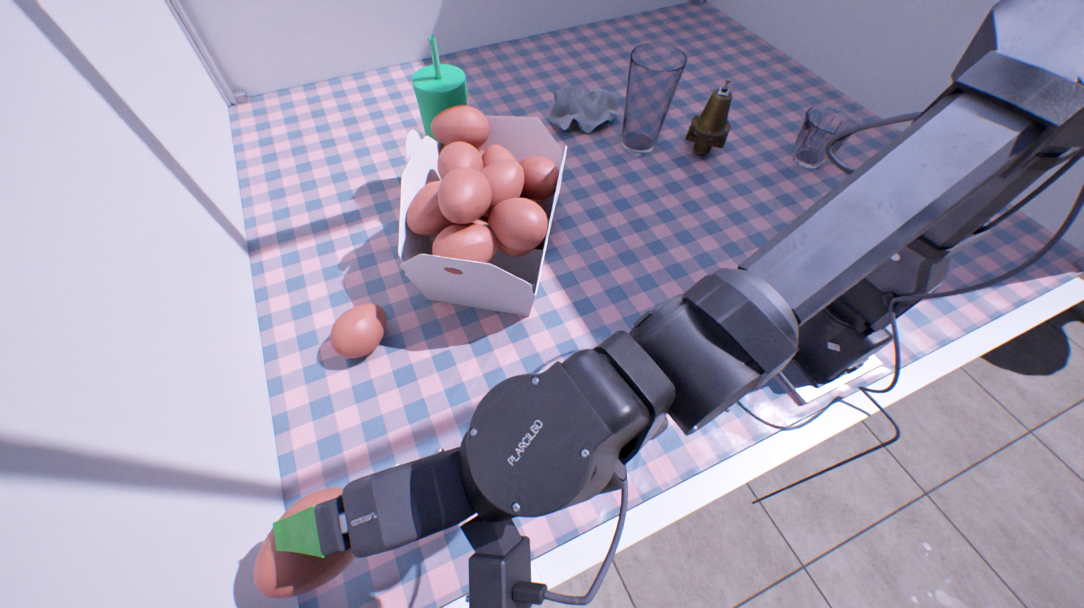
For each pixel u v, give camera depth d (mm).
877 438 1339
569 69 964
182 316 411
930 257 385
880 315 451
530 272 624
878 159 220
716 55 1001
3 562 190
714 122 739
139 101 490
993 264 666
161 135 514
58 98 348
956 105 211
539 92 913
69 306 280
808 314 217
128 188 401
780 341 207
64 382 255
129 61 503
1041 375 1459
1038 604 1109
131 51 519
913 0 762
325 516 228
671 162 793
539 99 899
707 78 947
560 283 641
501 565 243
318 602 426
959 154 205
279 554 284
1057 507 1235
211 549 328
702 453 507
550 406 184
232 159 769
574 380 184
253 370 524
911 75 801
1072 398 1415
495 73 952
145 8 620
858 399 548
